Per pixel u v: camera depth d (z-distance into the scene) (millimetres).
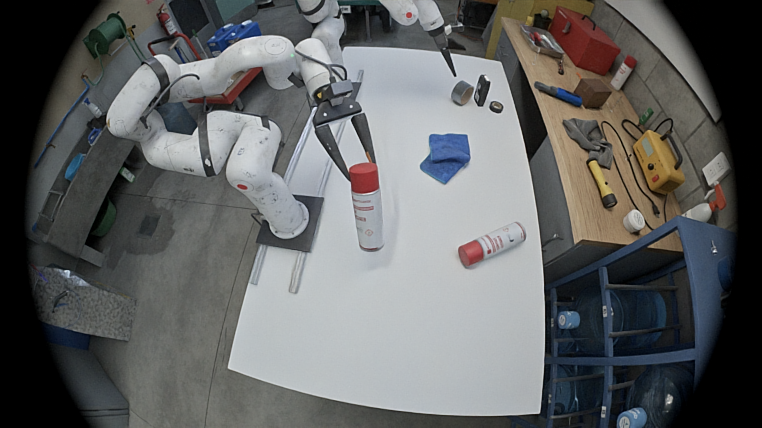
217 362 1208
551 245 771
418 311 652
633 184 659
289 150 1863
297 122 2000
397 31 2721
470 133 922
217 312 1340
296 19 3098
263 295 677
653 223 591
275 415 1092
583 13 1051
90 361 1018
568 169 684
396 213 779
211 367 1192
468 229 749
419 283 685
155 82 344
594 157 656
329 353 608
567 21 953
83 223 1248
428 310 652
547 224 813
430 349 607
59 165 1193
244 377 1178
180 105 2304
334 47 776
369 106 999
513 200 789
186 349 1230
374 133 928
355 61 1168
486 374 569
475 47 2541
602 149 711
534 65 952
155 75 339
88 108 1387
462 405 538
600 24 972
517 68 1131
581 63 952
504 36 1259
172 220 1632
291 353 608
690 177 554
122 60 1603
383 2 603
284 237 715
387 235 749
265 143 501
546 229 817
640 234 577
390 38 2629
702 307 270
